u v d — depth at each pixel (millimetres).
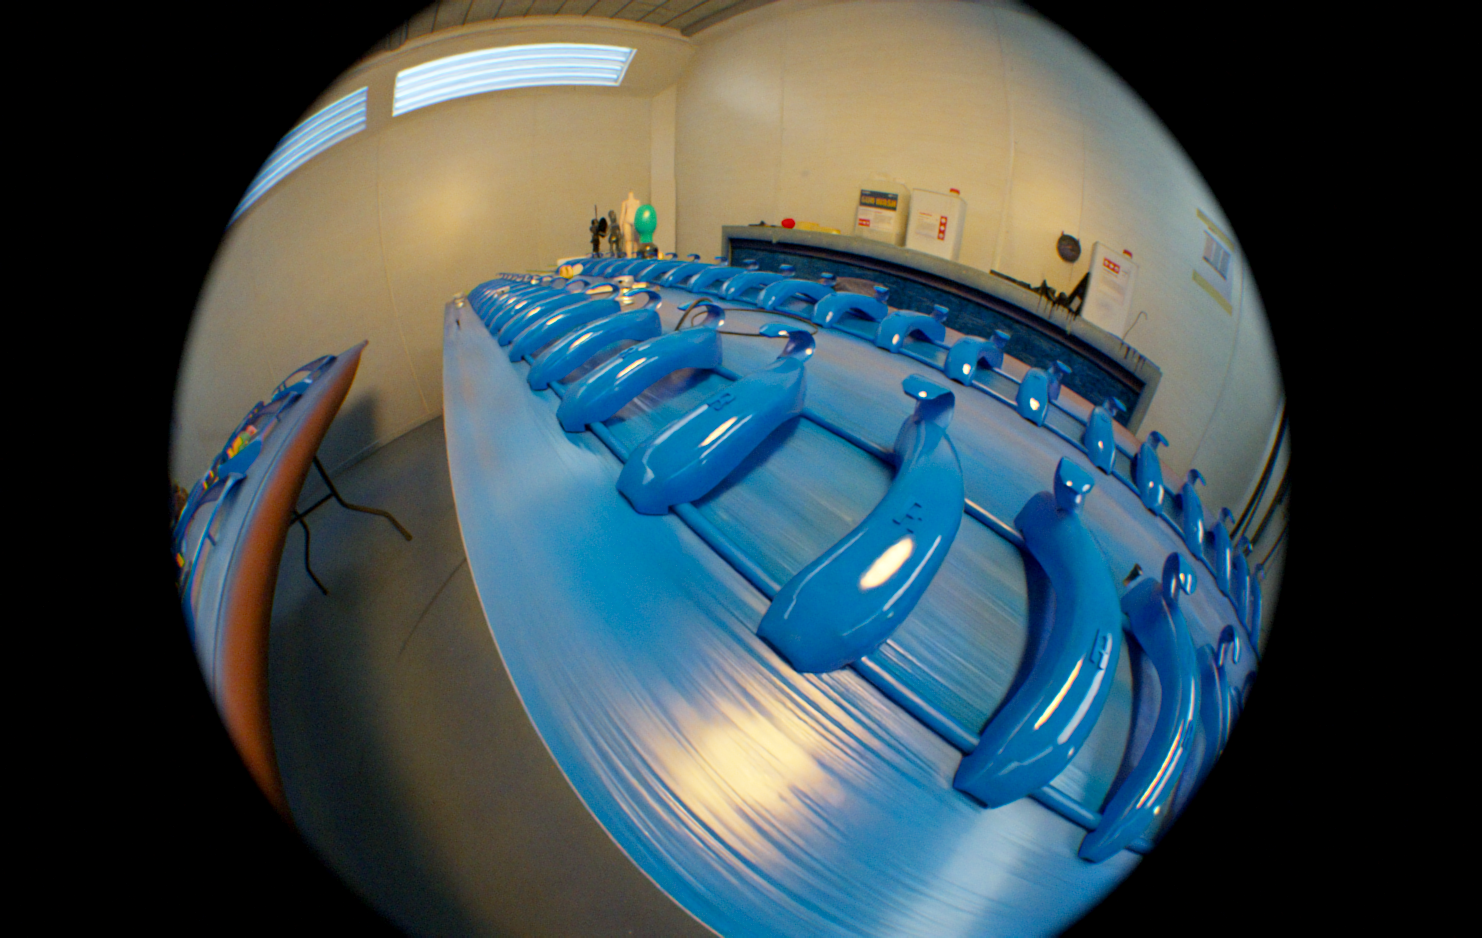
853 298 454
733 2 485
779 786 80
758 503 177
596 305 366
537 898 253
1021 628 115
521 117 985
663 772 83
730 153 1454
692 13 588
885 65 597
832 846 62
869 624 100
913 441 159
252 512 124
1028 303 713
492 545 147
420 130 596
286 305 528
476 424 233
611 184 1701
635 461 167
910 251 934
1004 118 462
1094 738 60
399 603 787
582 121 1248
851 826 66
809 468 201
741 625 126
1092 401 686
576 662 110
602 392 212
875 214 1016
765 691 106
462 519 157
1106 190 334
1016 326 816
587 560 146
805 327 432
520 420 236
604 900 299
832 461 207
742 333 386
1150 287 393
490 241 1425
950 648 114
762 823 70
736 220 1718
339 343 985
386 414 1446
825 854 59
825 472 198
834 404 264
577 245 1840
